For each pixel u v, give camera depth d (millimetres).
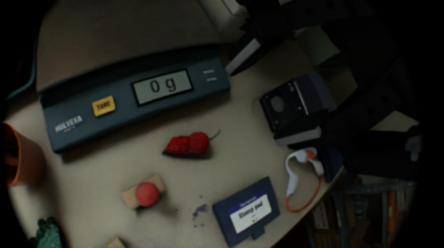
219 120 338
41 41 159
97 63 199
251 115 371
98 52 201
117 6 222
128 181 255
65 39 179
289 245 1357
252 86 389
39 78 158
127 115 243
